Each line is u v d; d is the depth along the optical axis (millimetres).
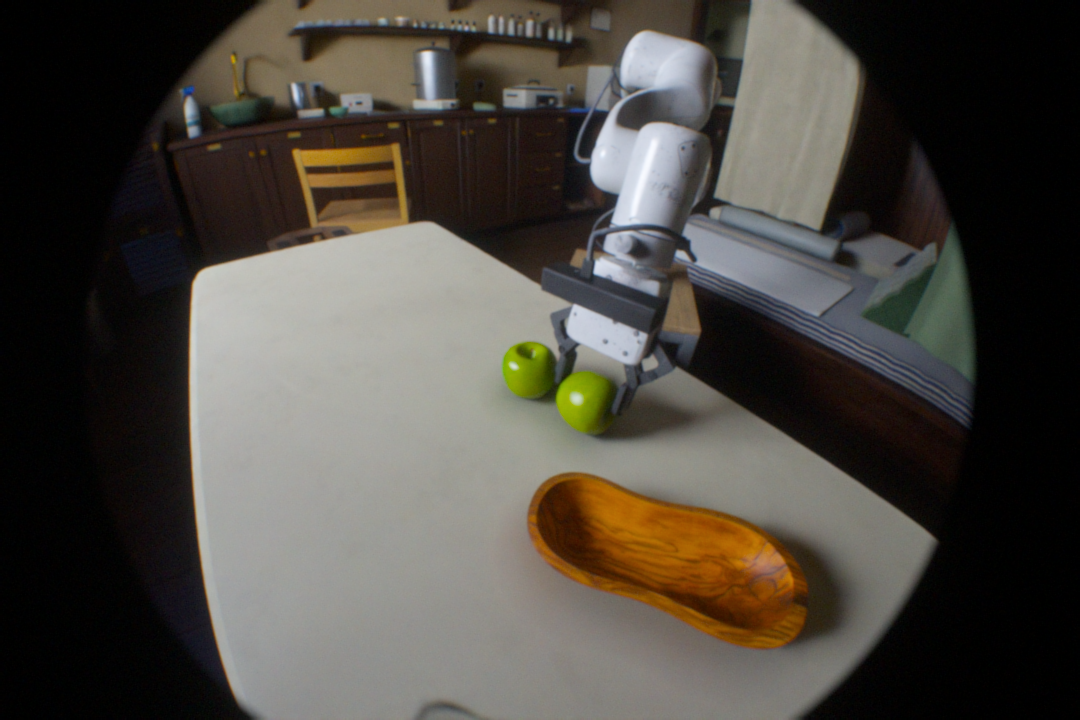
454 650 299
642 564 353
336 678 273
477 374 594
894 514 401
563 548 360
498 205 2836
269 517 384
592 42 3155
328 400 534
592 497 393
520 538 384
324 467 442
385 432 491
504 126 2552
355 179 1623
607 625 319
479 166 2592
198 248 2122
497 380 584
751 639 269
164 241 1788
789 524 399
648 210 367
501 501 417
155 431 1243
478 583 346
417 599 331
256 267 900
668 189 356
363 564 353
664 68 514
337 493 415
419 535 381
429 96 2321
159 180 1637
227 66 1838
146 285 1820
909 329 1042
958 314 862
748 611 309
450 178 2513
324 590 330
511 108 2859
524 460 464
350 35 2153
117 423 1251
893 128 2609
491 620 320
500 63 2811
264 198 1923
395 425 501
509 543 379
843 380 1261
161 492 1048
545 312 760
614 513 384
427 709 261
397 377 581
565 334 497
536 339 680
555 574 355
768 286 1481
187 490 1067
